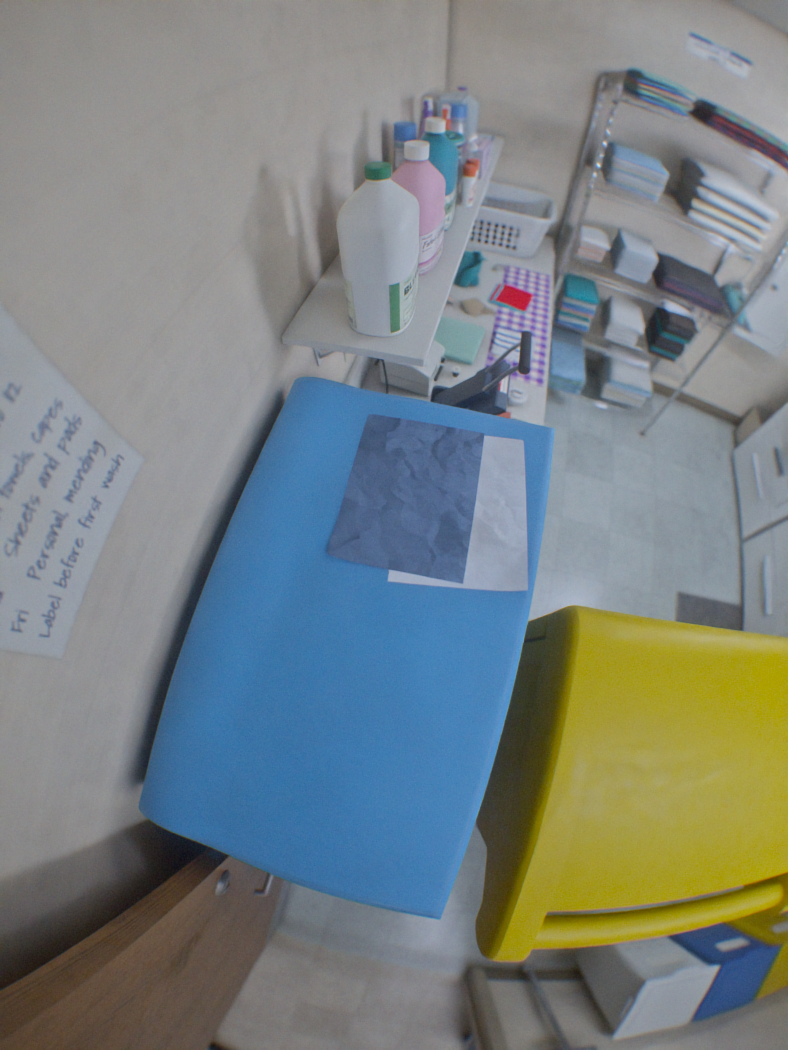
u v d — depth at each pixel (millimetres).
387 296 615
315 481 667
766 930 708
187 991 349
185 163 321
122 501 433
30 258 208
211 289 478
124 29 134
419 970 1153
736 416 2262
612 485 2142
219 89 292
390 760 503
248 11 230
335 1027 959
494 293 1478
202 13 185
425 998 1066
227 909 557
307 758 504
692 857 422
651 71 745
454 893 1347
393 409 726
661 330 1662
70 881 317
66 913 285
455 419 716
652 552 1982
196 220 389
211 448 610
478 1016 803
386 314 652
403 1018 1000
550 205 1468
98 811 411
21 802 267
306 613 587
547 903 423
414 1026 970
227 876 519
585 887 428
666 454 2226
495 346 1336
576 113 1065
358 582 605
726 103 702
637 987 655
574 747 525
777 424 1736
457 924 1271
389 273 571
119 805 466
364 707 534
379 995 1078
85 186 222
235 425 663
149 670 547
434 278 787
